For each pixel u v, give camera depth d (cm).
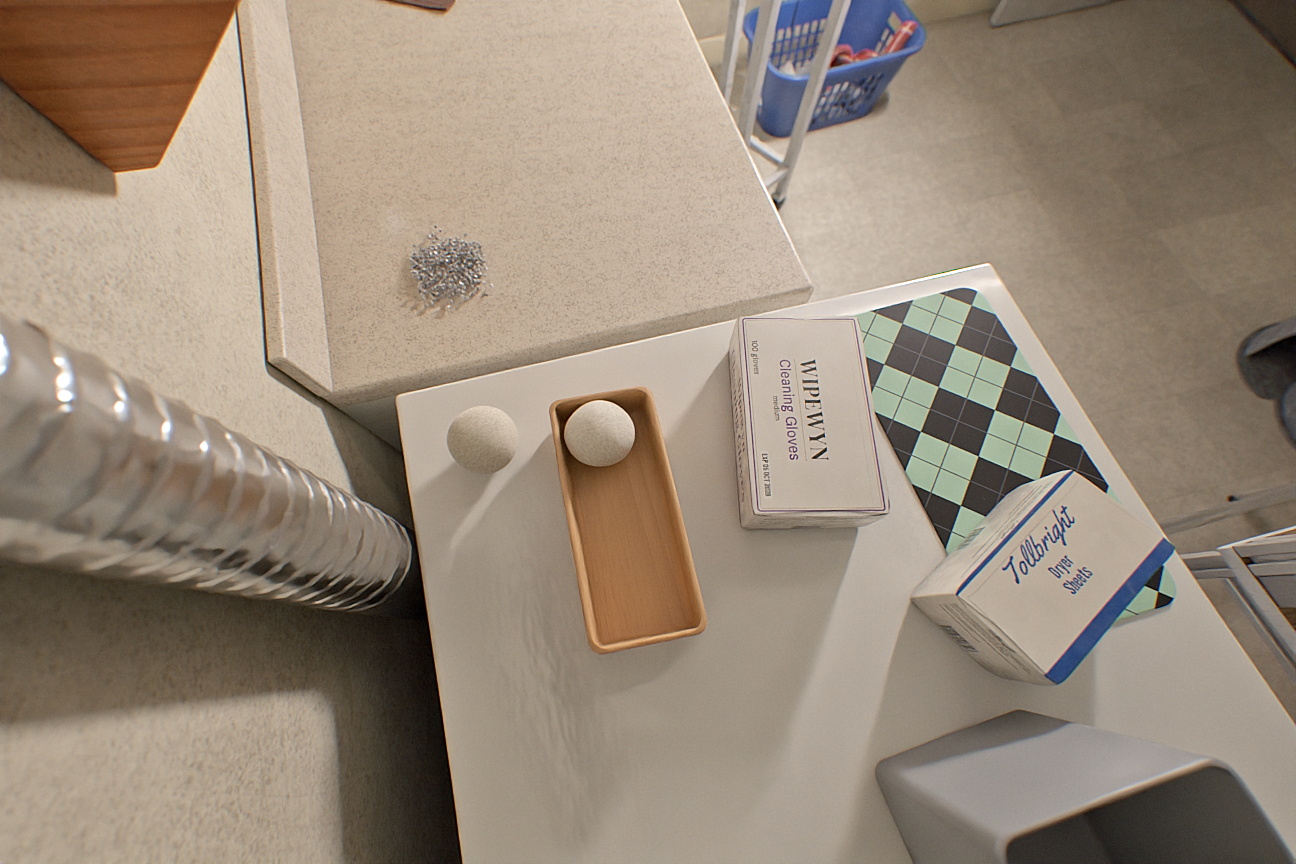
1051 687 46.1
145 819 30.3
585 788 43.2
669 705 45.4
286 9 84.1
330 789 45.7
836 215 187.4
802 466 46.0
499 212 71.1
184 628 35.7
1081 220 187.1
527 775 43.5
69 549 22.9
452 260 67.7
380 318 65.3
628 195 72.3
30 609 27.5
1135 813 37.5
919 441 53.7
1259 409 162.5
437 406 54.8
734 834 42.2
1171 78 210.3
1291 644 62.9
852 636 47.4
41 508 20.8
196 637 36.4
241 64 67.7
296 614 47.3
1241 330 171.9
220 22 34.0
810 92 144.8
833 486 45.4
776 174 167.0
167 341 41.4
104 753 29.1
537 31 83.4
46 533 21.6
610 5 85.6
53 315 33.1
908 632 47.5
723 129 76.7
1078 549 42.6
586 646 47.0
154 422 24.2
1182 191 191.4
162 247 43.9
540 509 51.2
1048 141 199.7
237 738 37.6
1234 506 129.9
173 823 31.8
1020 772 34.7
